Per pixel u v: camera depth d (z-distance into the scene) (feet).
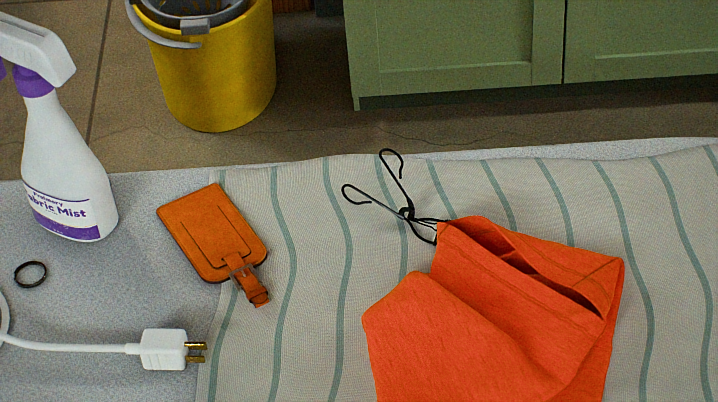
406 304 3.770
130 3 8.409
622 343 3.794
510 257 3.982
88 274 4.103
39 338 3.946
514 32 8.260
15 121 9.084
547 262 3.943
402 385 3.655
